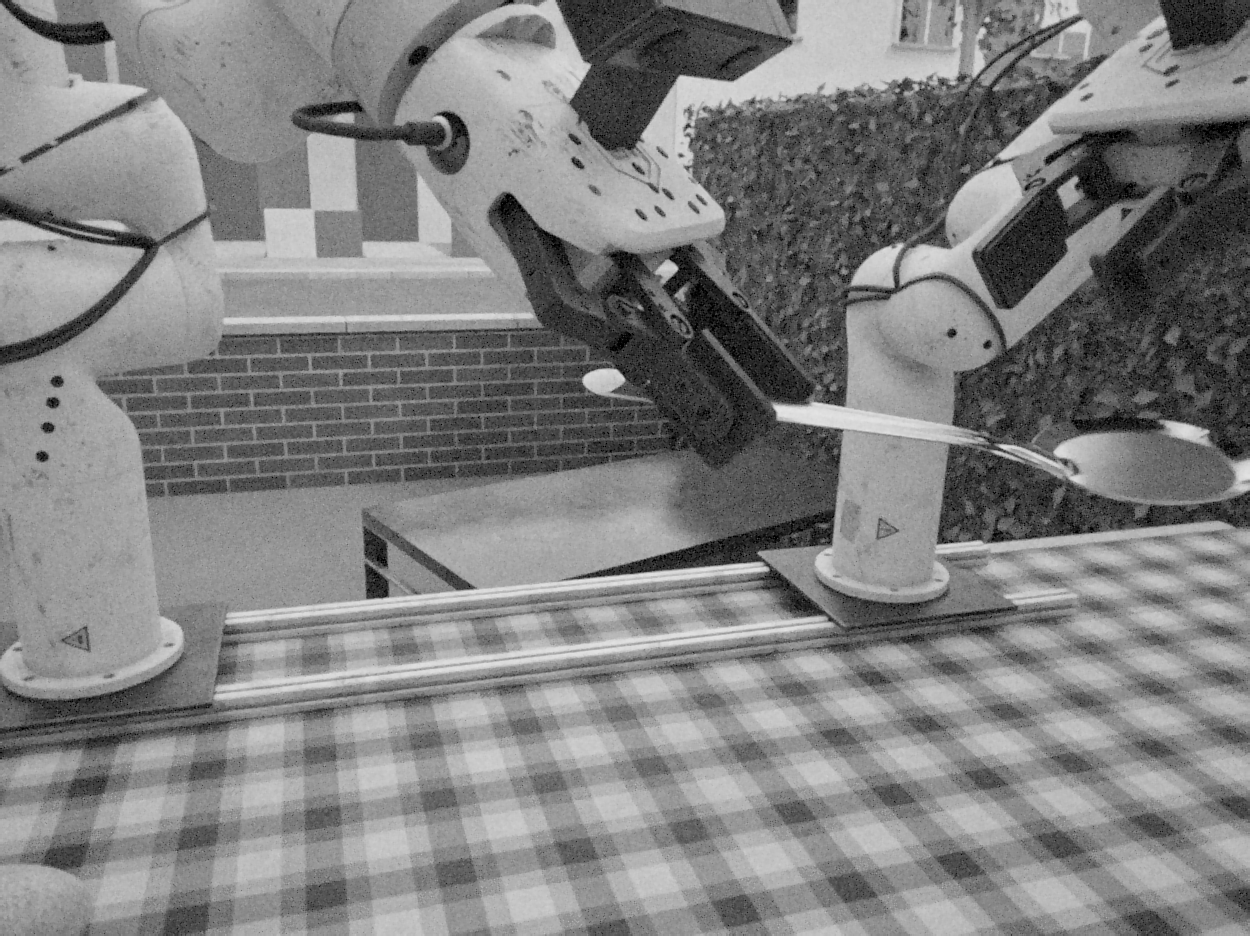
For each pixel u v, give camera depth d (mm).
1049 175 413
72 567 701
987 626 929
